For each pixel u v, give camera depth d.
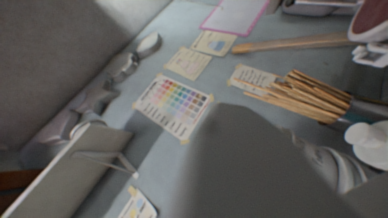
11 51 0.600
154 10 1.112
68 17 0.706
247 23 0.794
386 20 0.248
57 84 0.788
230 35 0.785
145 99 0.711
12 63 0.617
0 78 0.607
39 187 0.369
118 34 0.954
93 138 0.445
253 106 0.541
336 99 0.225
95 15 0.797
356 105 0.216
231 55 0.708
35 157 0.715
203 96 0.626
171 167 0.507
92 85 0.902
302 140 0.267
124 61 0.854
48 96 0.777
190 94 0.651
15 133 0.728
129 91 0.777
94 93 0.773
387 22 0.243
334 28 0.623
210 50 0.765
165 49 0.887
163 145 0.559
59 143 0.711
